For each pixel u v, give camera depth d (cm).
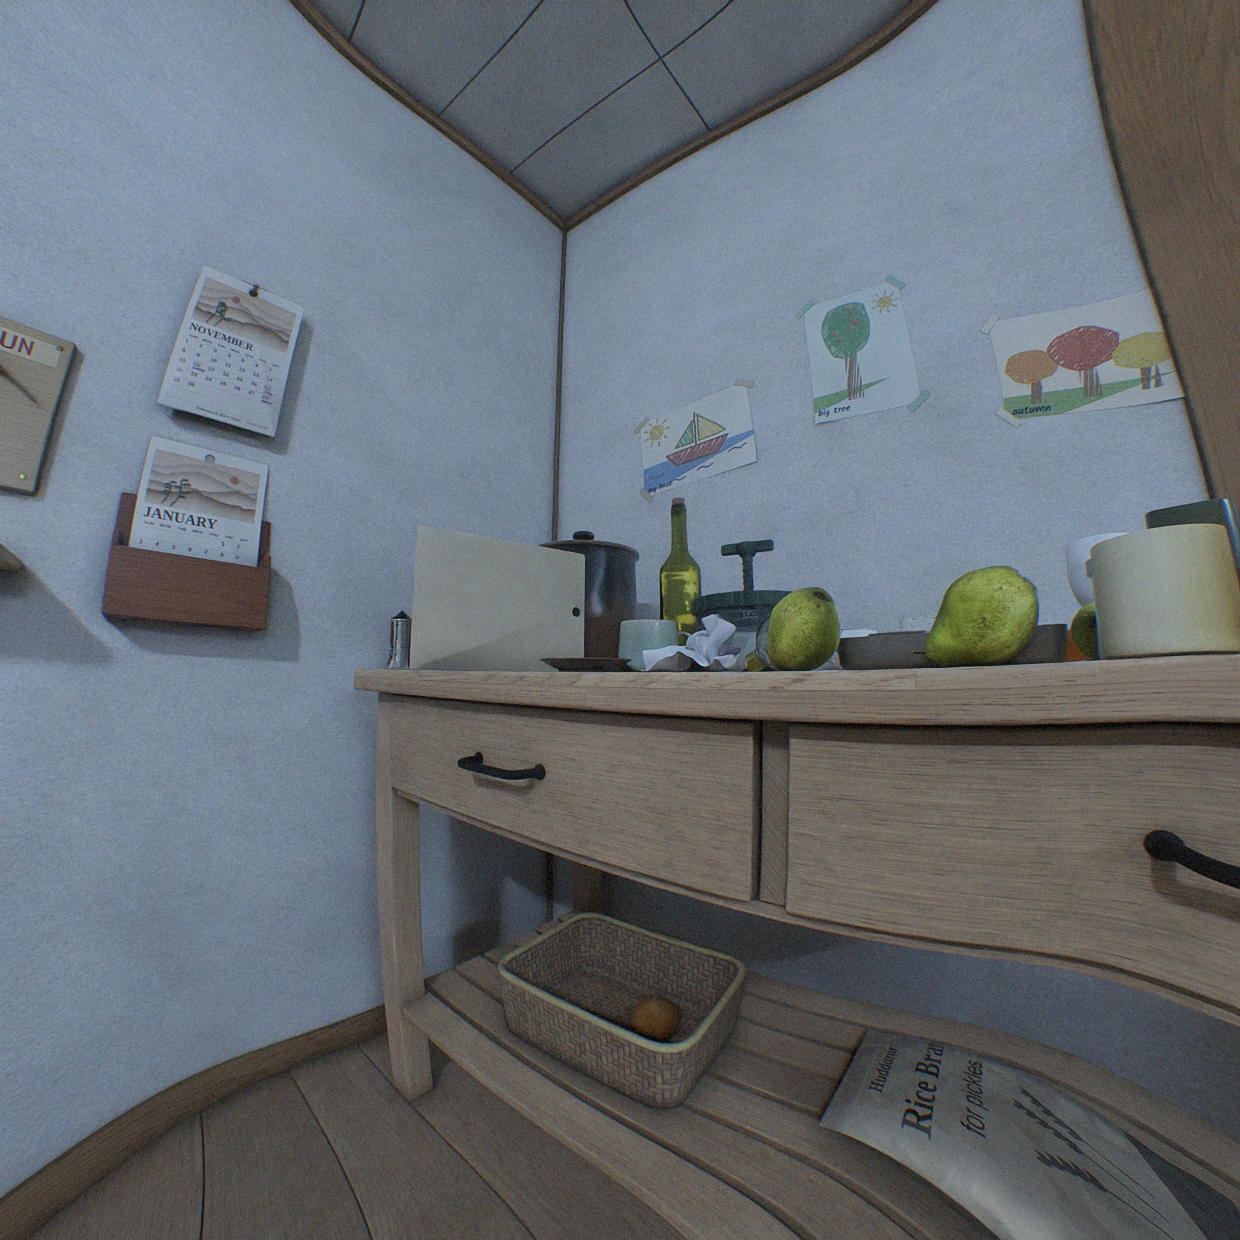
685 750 41.7
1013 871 24.7
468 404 122.5
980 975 64.0
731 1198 36.3
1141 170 57.6
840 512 92.2
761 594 63.2
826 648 37.9
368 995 86.4
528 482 138.1
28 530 51.8
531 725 54.6
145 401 65.3
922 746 29.8
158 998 57.0
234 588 72.9
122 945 55.0
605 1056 54.7
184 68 66.0
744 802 37.7
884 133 86.8
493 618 75.7
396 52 93.1
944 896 27.2
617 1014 70.7
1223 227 52.2
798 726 35.7
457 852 109.1
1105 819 21.6
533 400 142.2
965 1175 33.3
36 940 47.8
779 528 100.4
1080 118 63.5
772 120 107.4
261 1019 68.8
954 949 27.0
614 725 47.1
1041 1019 56.5
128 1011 53.7
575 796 49.3
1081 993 54.0
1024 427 70.4
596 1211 48.8
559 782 50.9
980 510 75.3
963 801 27.6
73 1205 48.0
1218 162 53.3
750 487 105.7
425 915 100.3
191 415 71.8
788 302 102.7
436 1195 49.9
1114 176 60.2
